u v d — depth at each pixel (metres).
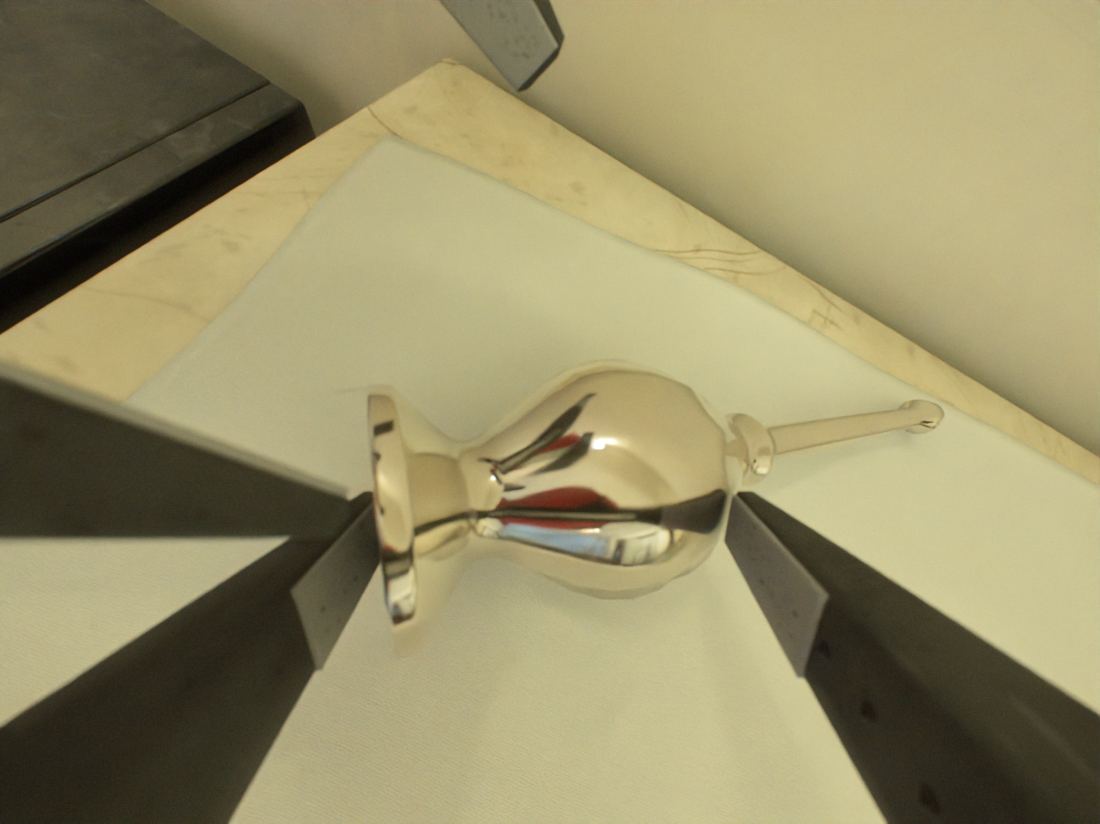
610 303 0.180
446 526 0.075
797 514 0.158
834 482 0.167
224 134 0.250
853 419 0.152
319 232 0.165
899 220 0.184
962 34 0.136
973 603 0.158
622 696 0.124
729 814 0.118
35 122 0.229
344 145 0.186
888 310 0.217
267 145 0.268
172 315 0.142
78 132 0.231
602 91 0.210
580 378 0.098
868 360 0.197
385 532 0.064
